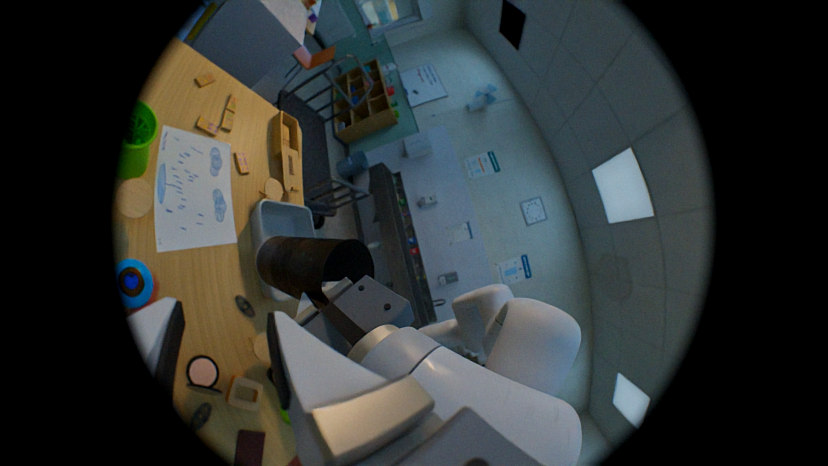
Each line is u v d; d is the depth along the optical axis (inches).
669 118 15.08
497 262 79.93
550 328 3.96
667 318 20.65
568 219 73.31
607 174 44.82
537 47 50.68
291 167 22.13
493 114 87.28
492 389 2.70
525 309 5.03
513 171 82.27
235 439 4.90
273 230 19.20
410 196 92.81
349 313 5.63
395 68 99.21
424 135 88.89
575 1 20.66
